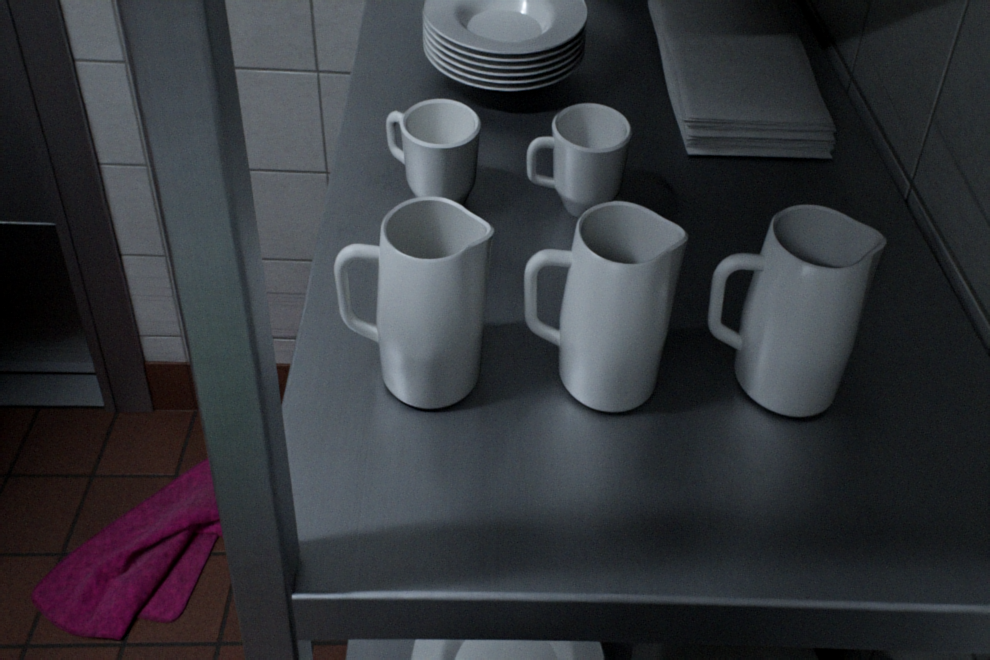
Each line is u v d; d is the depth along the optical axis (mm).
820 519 491
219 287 349
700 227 668
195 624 1514
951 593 464
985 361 581
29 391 1848
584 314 508
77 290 1669
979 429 541
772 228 512
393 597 450
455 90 793
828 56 884
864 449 527
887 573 470
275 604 447
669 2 860
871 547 481
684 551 473
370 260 509
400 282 492
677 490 500
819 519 491
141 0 291
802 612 459
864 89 802
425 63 824
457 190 649
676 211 681
